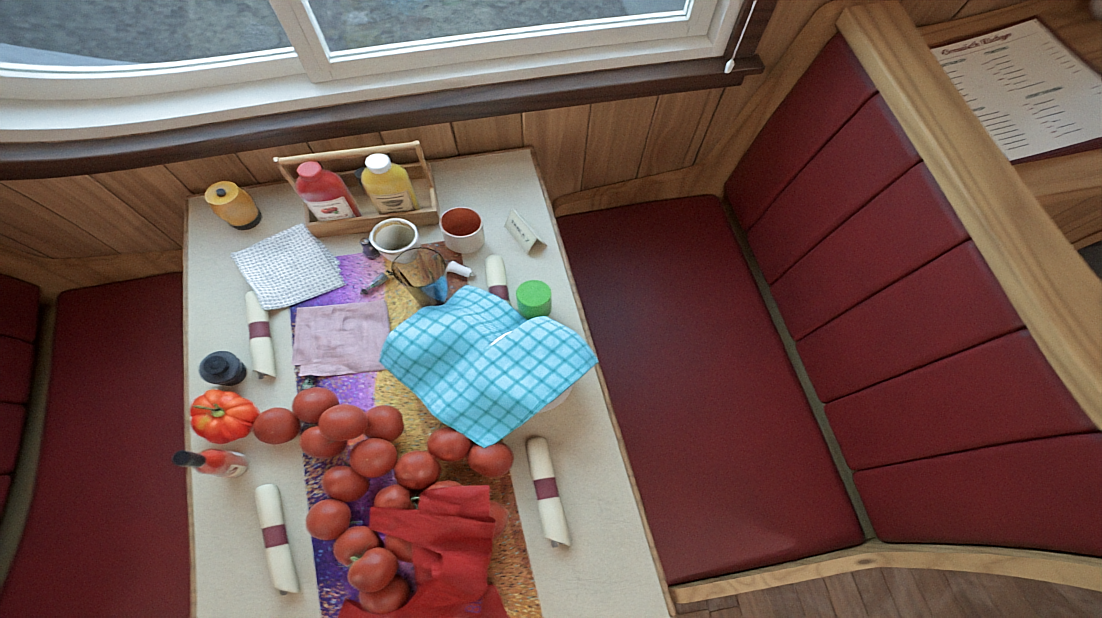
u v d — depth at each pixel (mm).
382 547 922
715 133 1415
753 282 1512
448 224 1179
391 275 1153
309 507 987
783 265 1383
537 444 1005
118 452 1308
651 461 1320
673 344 1427
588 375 1086
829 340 1267
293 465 1016
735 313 1467
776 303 1445
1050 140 1018
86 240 1358
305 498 993
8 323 1341
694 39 1137
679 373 1398
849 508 1287
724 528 1259
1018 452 877
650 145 1415
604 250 1536
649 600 935
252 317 1096
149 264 1451
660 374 1398
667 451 1327
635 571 953
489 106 1119
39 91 1039
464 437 979
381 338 1103
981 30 1151
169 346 1414
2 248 1317
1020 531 898
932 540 1070
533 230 1191
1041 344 809
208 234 1201
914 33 1010
